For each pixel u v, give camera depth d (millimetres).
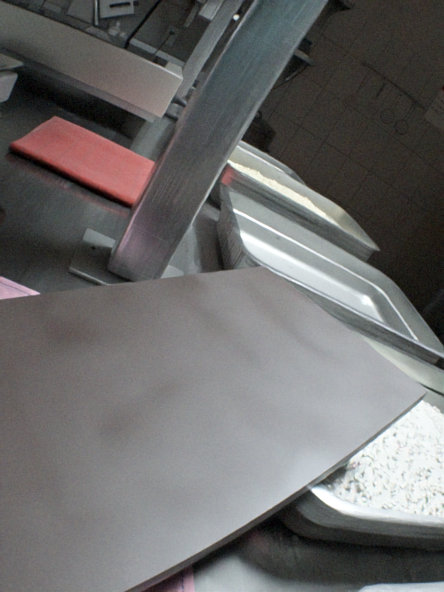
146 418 164
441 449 313
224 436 169
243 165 774
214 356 211
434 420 340
